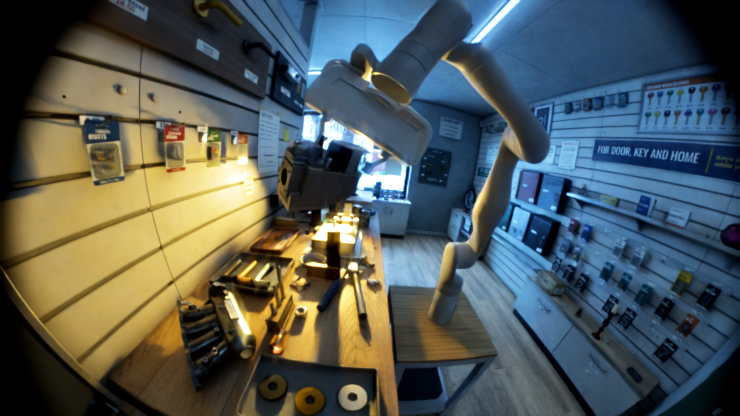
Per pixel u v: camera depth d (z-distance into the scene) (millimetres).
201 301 391
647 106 471
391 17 872
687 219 338
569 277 1273
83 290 117
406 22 912
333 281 589
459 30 174
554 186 1415
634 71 443
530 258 1878
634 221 722
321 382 287
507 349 1316
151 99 191
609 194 918
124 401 131
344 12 827
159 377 185
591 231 1085
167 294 321
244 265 581
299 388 267
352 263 657
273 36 515
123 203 193
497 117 2419
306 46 817
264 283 490
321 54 1432
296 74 737
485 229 511
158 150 252
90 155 101
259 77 520
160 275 301
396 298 853
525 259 1831
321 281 580
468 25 169
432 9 157
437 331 684
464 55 221
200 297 402
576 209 1273
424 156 3122
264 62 509
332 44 1257
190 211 396
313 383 282
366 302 519
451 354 584
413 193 3410
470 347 611
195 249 430
